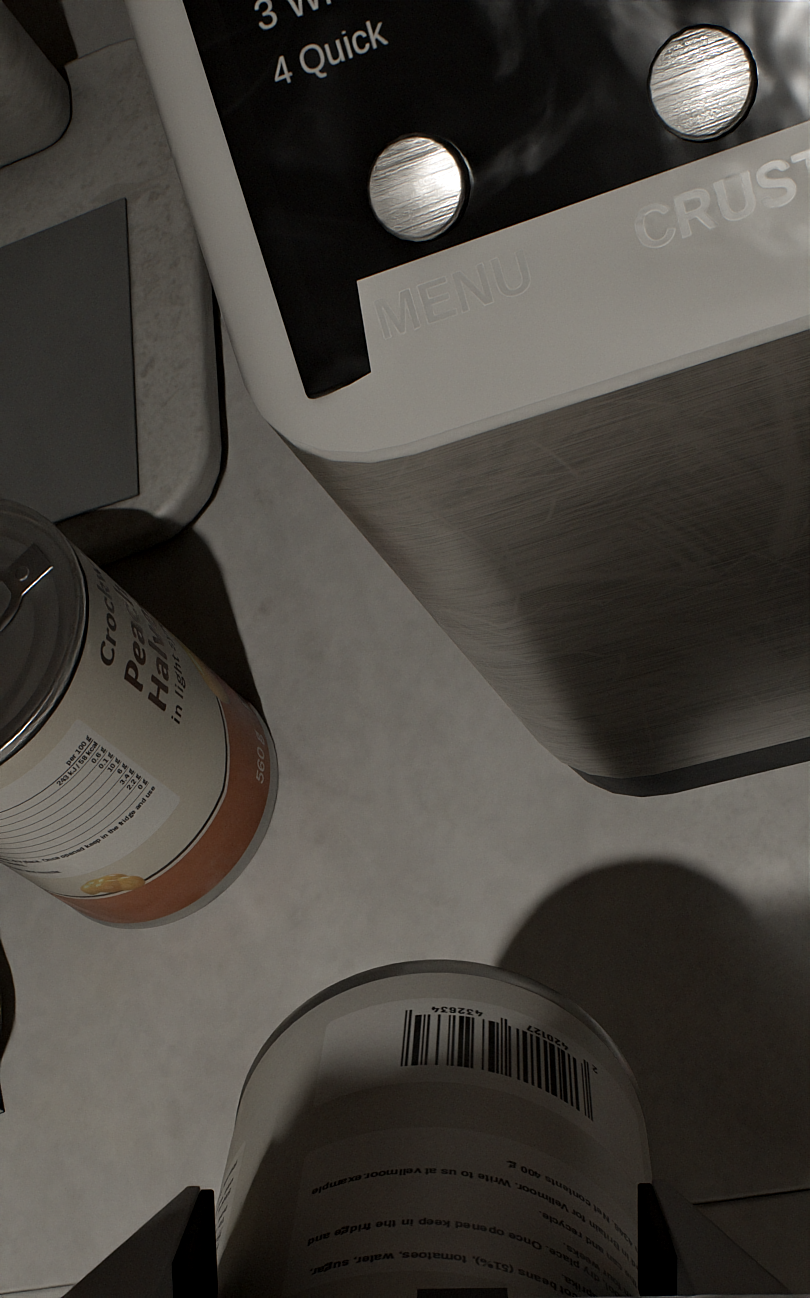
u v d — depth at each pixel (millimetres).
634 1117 353
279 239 395
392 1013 346
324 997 363
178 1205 284
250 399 686
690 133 365
